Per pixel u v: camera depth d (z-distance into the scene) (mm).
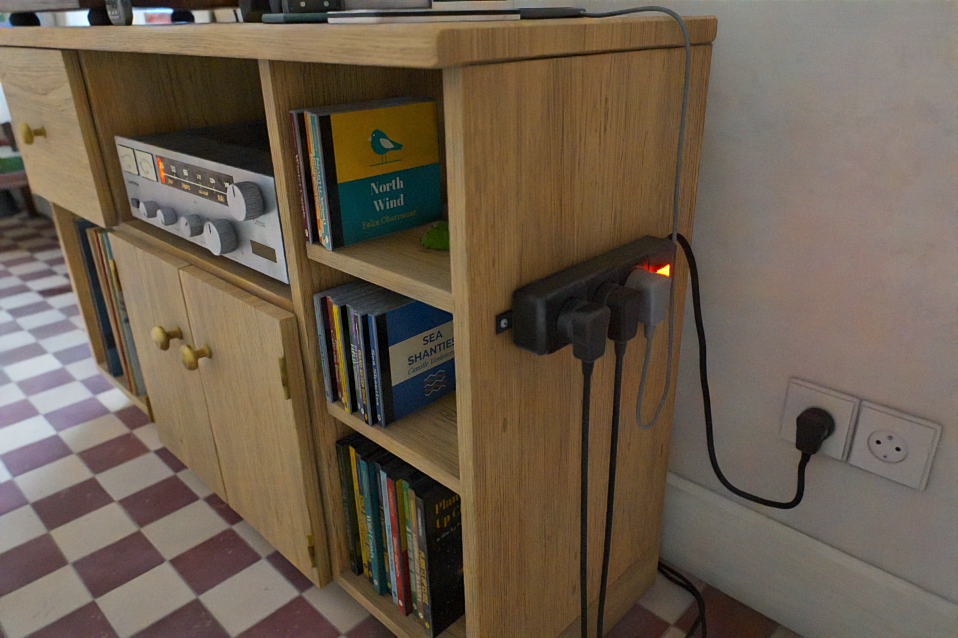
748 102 726
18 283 2093
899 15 611
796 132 702
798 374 780
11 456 1257
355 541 820
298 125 624
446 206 791
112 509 1116
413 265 606
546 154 533
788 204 729
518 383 588
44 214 2838
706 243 810
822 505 809
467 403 552
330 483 791
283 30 529
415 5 762
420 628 768
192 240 865
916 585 757
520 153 511
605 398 706
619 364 584
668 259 642
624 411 745
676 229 670
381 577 802
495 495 609
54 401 1437
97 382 1510
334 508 806
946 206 630
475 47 446
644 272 594
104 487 1170
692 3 735
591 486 736
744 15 702
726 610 906
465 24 439
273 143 639
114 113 957
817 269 729
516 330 551
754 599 900
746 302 797
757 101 719
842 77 657
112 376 1326
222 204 772
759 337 799
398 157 673
